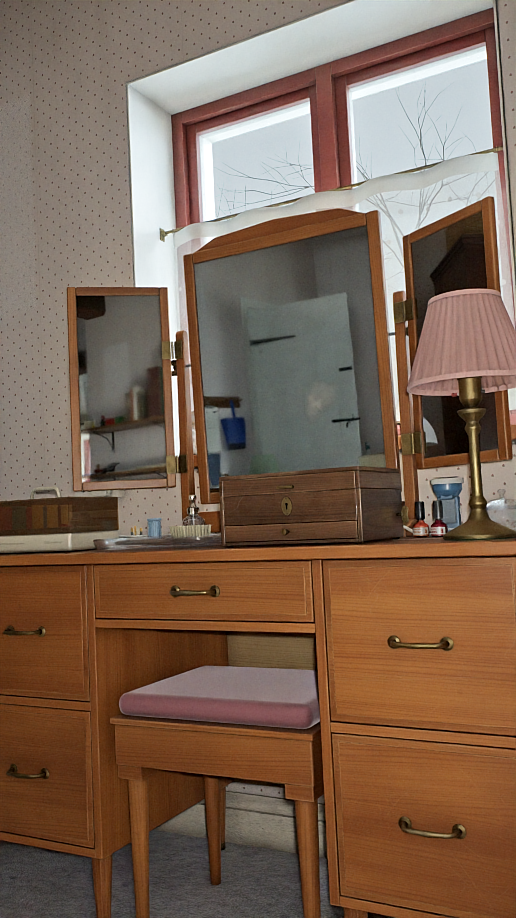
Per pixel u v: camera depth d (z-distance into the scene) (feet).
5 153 8.270
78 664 5.336
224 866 6.184
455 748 4.154
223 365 6.488
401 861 4.258
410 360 5.694
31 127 8.114
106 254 7.591
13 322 8.119
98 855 5.196
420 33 6.951
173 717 5.010
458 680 4.157
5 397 8.128
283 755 4.643
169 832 6.914
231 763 4.791
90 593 5.319
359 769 4.388
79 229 7.761
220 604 4.844
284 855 6.331
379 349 5.854
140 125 7.681
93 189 7.699
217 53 7.131
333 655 4.492
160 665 5.867
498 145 6.672
